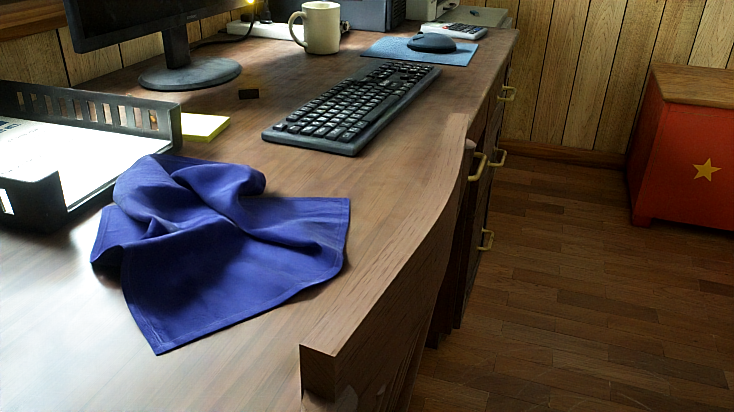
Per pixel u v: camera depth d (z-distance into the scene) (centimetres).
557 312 165.9
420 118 88.1
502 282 178.1
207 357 42.1
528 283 178.0
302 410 25.9
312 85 101.5
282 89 99.1
